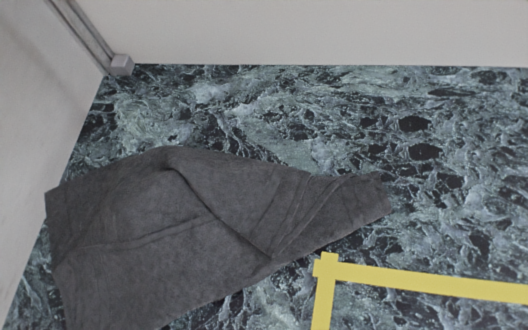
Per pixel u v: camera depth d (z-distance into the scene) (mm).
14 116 863
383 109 693
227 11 700
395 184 636
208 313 620
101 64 852
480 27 621
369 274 591
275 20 694
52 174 966
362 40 691
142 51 834
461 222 591
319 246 612
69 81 994
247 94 771
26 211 907
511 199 588
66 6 732
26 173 900
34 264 725
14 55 852
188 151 680
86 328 645
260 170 680
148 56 843
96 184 759
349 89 725
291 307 597
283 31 710
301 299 598
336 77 741
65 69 980
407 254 590
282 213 640
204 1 692
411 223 606
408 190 627
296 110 732
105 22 785
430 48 676
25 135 891
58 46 956
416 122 670
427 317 552
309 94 740
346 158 672
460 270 566
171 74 835
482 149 627
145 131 790
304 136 707
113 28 795
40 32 907
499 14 595
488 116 646
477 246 573
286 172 667
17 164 878
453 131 650
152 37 793
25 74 880
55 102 960
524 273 545
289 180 657
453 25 629
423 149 649
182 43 789
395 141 665
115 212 618
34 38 894
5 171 852
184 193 638
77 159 800
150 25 767
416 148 652
